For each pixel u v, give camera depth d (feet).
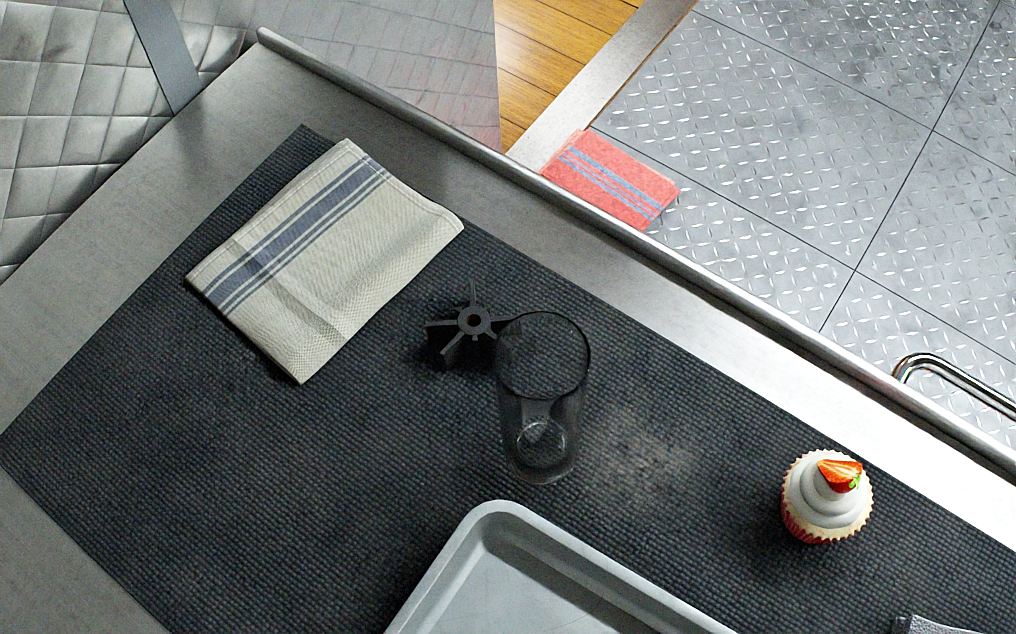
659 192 6.274
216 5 2.998
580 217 2.762
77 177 2.863
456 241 2.731
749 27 7.123
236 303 2.640
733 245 6.119
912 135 6.530
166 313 2.657
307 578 2.258
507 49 7.101
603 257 2.693
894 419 2.399
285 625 2.201
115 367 2.576
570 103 6.785
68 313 2.685
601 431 2.419
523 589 2.211
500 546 2.267
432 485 2.367
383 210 2.771
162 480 2.401
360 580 2.251
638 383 2.481
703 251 6.106
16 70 2.452
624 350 2.532
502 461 2.391
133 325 2.642
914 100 6.698
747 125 6.623
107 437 2.468
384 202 2.783
